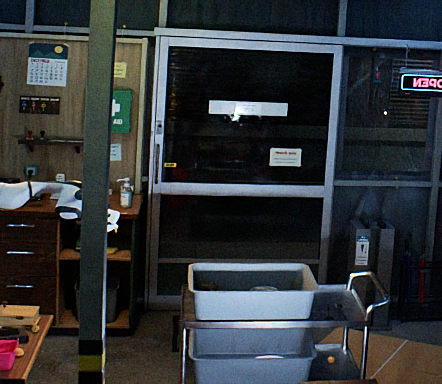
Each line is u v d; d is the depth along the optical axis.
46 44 5.022
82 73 5.077
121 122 5.031
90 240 1.991
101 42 1.968
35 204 4.697
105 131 1.983
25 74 5.007
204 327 3.120
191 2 5.271
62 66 5.050
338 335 4.802
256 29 5.369
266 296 3.214
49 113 5.040
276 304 3.228
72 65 5.062
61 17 5.113
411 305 5.651
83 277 1.993
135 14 5.207
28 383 4.045
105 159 1.987
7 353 2.812
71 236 5.056
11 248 4.553
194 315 3.230
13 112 5.006
